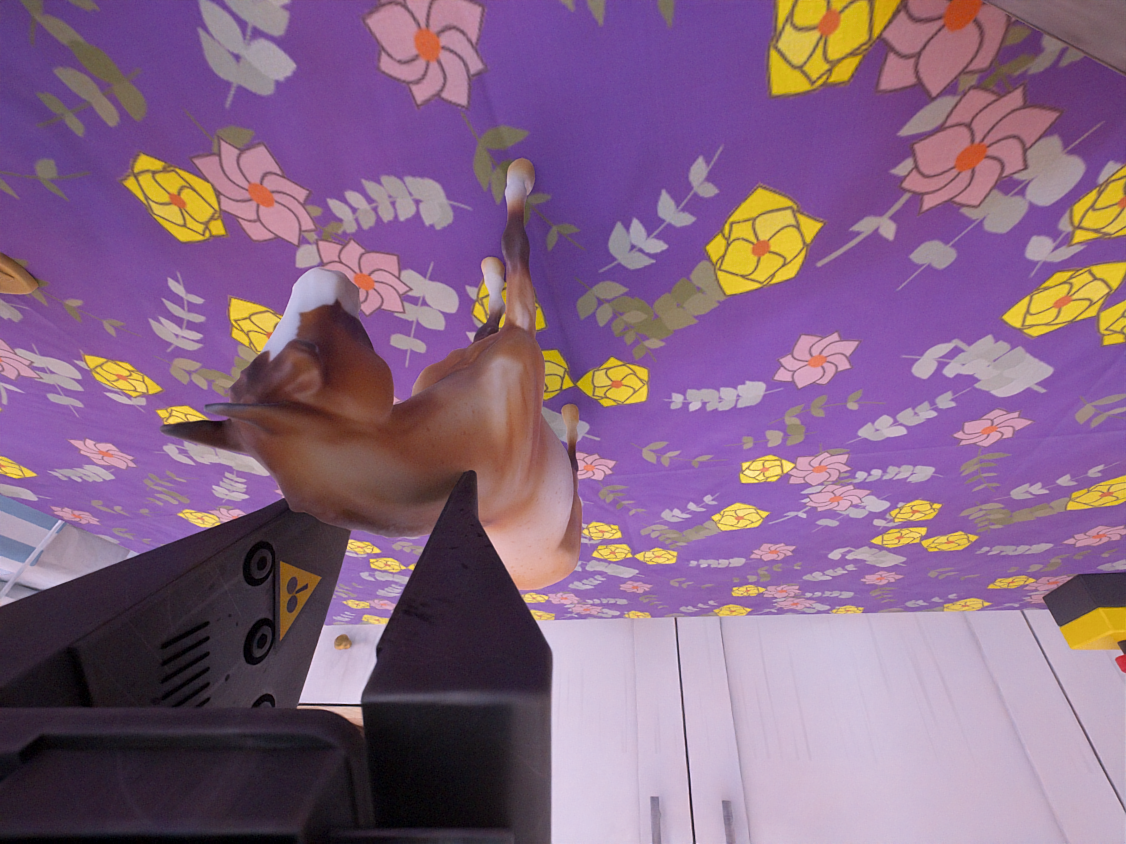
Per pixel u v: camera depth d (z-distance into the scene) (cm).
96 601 6.7
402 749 5.3
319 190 19.8
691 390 28.3
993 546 42.6
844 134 17.2
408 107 17.2
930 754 63.6
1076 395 27.1
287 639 9.9
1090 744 60.6
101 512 45.8
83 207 20.9
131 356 28.3
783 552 45.8
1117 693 62.4
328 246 21.8
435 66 16.2
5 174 19.9
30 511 137.4
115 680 6.3
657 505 39.6
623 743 72.4
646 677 76.3
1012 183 18.3
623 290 22.9
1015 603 53.5
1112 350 24.5
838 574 49.4
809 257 21.1
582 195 19.4
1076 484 34.2
